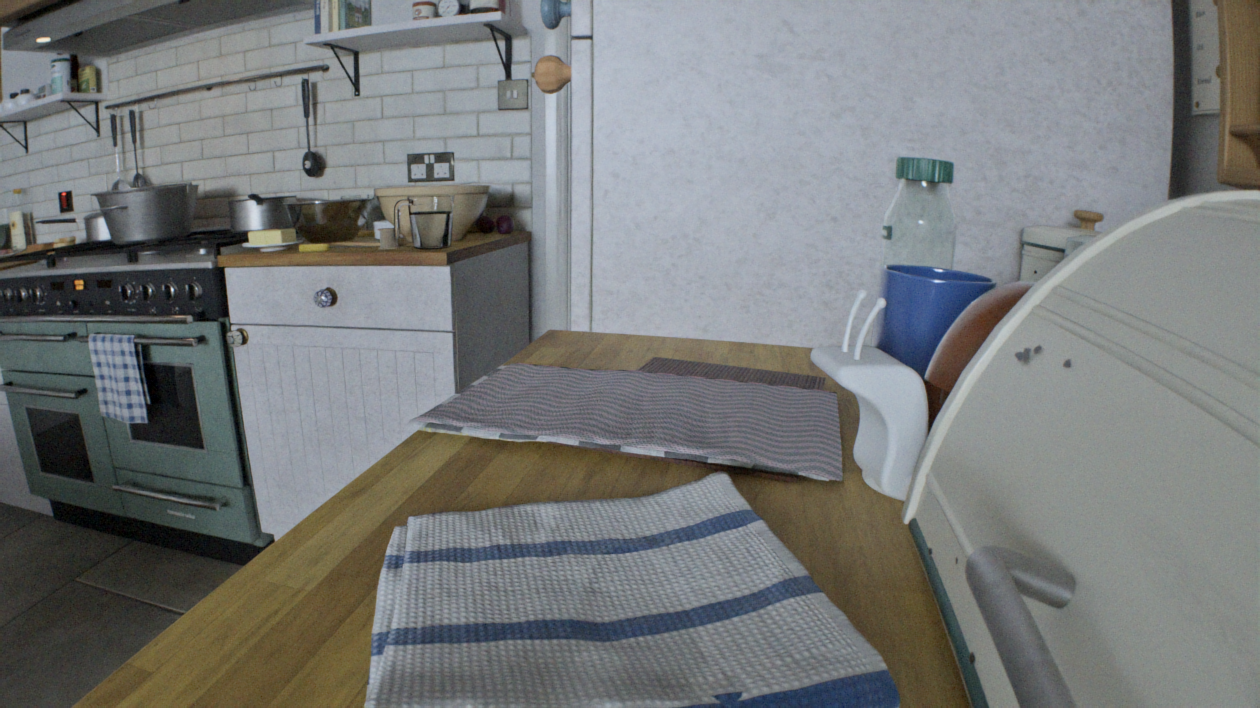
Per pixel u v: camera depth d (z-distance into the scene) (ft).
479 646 0.693
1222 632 0.282
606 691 0.610
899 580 0.843
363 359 5.196
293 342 5.319
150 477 6.150
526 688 0.617
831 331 2.027
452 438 1.344
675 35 1.856
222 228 7.163
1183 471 0.378
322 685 0.678
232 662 0.705
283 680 0.682
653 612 0.762
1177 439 0.400
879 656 0.624
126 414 5.634
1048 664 0.328
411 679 0.626
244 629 0.763
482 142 6.268
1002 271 1.813
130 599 5.845
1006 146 1.690
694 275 2.089
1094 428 0.507
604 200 2.086
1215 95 1.281
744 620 0.720
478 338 5.411
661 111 1.947
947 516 0.728
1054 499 0.522
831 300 1.996
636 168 2.026
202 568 6.413
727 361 1.887
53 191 7.889
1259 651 0.249
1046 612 0.472
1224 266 0.460
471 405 1.458
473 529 0.938
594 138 2.028
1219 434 0.359
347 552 0.936
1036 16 1.527
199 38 6.632
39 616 5.470
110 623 5.472
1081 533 0.465
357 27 5.924
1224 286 0.442
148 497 5.981
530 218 6.403
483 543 0.905
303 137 6.721
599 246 2.140
